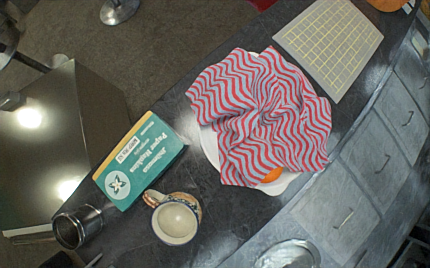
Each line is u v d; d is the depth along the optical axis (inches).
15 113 28.14
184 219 14.78
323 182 21.03
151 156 13.42
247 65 13.88
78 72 30.06
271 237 20.65
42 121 27.94
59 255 48.25
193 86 15.87
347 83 16.28
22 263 51.02
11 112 28.17
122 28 60.31
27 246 52.05
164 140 13.54
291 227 20.75
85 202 15.31
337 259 19.95
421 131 21.53
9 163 27.13
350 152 21.29
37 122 27.93
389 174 20.94
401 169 20.99
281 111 13.60
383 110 21.84
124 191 13.17
